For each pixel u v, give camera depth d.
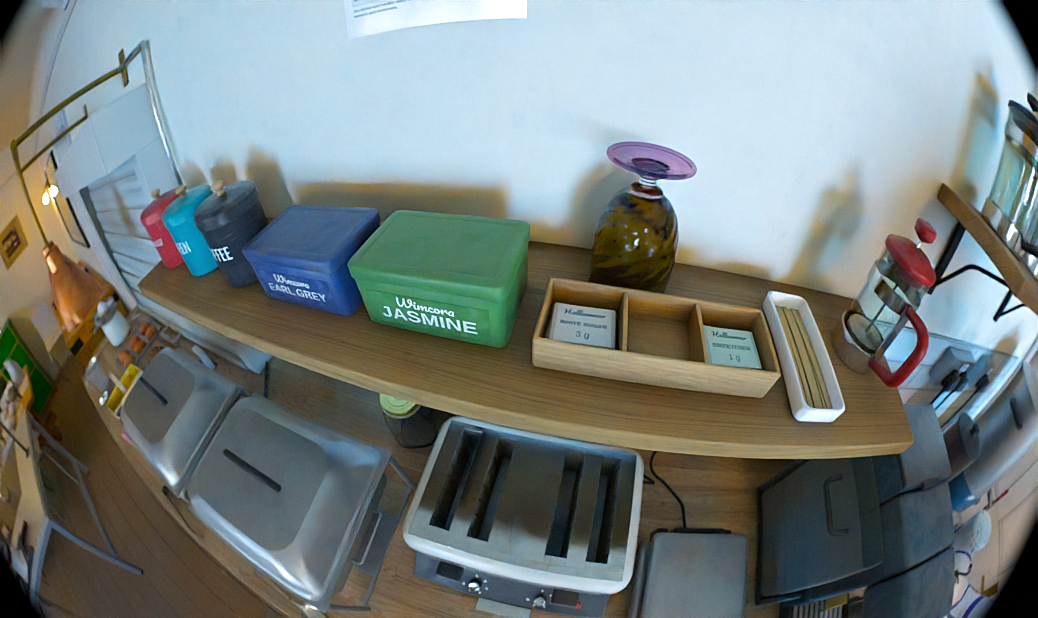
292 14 0.294
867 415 0.227
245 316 0.357
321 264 0.305
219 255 0.358
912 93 0.161
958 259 0.228
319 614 0.444
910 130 0.189
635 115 0.316
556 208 0.413
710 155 0.318
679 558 0.452
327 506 0.419
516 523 0.456
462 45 0.306
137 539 0.907
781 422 0.245
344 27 0.305
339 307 0.347
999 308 0.193
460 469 0.587
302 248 0.324
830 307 0.344
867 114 0.212
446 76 0.333
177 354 0.613
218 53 0.333
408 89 0.350
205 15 0.284
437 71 0.330
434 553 0.428
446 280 0.279
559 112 0.335
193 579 0.898
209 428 0.534
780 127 0.270
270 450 0.464
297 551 0.355
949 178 0.183
